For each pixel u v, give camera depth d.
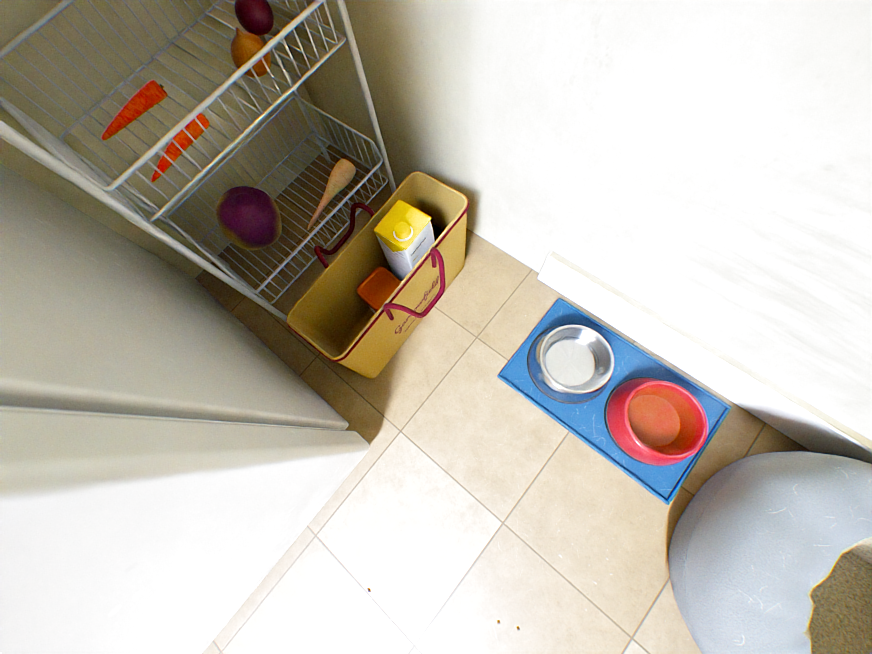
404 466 0.645
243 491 0.294
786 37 0.245
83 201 0.581
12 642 0.180
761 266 0.391
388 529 0.618
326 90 0.712
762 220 0.351
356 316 0.714
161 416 0.252
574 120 0.401
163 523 0.225
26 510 0.138
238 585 0.472
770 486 0.447
